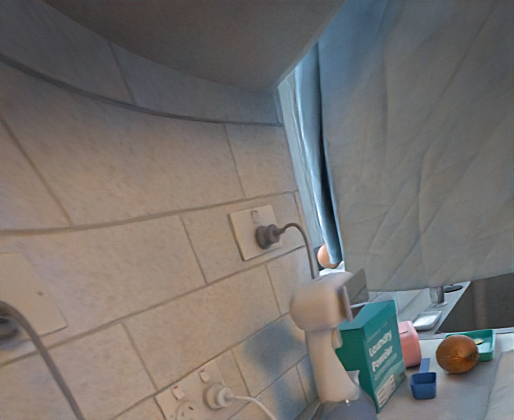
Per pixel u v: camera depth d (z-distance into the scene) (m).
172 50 0.445
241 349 0.573
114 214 0.405
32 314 0.339
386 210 0.654
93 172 0.389
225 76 0.516
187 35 0.436
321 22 0.525
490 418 0.441
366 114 0.609
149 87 0.443
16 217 0.341
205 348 0.515
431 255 0.654
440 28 0.556
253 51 0.498
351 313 0.401
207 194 0.508
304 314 0.419
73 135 0.379
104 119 0.402
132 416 0.430
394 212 0.651
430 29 0.560
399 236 0.664
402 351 0.729
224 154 0.531
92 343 0.390
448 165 0.592
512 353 0.560
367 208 0.660
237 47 0.480
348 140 0.623
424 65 0.570
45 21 0.379
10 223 0.338
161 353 0.458
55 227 0.361
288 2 0.467
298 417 0.706
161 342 0.458
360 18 0.581
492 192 0.579
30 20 0.372
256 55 0.507
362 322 0.577
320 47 0.592
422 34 0.564
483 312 1.229
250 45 0.487
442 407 0.579
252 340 0.593
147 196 0.436
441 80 0.566
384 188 0.641
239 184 0.557
